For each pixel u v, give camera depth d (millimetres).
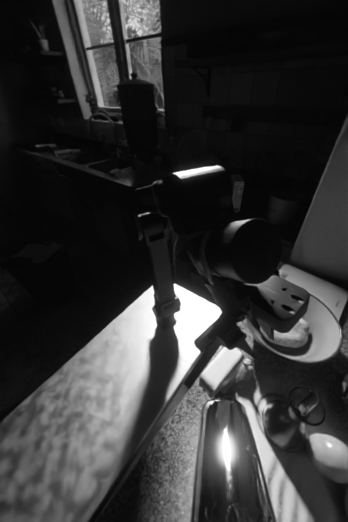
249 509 256
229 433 336
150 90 1449
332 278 754
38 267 1511
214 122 1397
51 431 489
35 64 2435
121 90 1423
